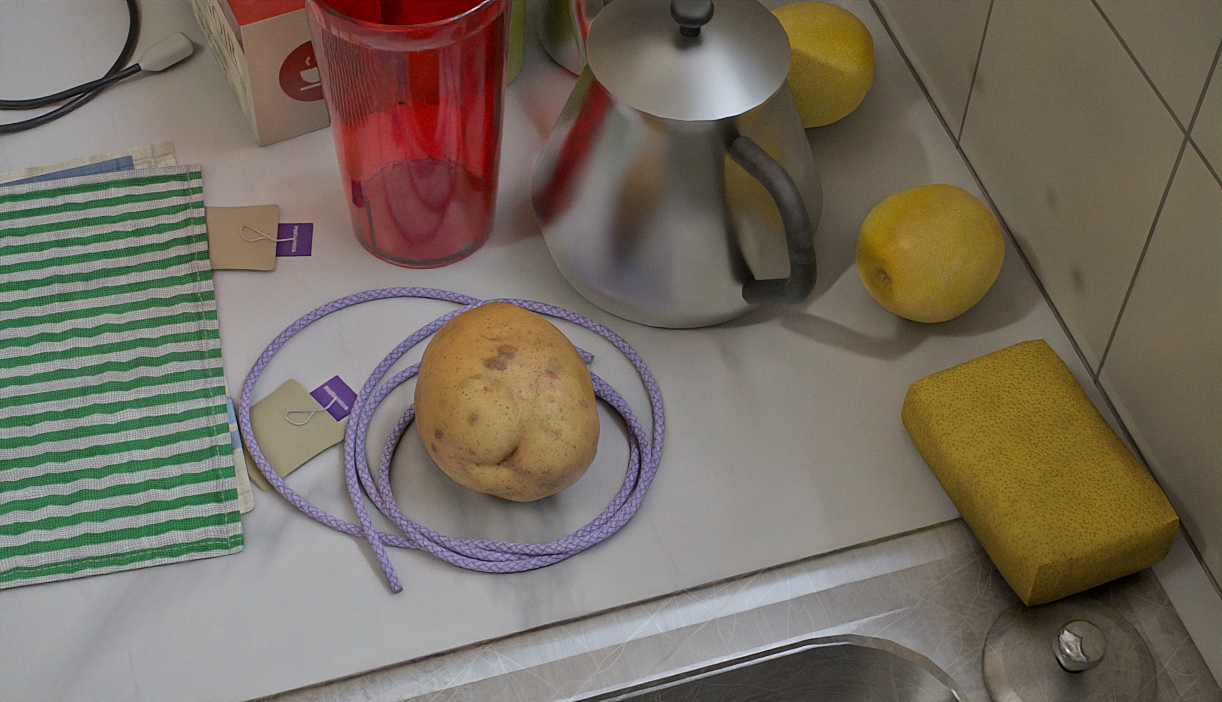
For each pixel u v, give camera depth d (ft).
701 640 2.425
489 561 2.490
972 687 2.394
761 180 2.467
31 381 2.648
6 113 2.989
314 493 2.558
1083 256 2.671
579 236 2.666
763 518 2.553
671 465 2.603
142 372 2.663
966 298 2.665
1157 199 2.435
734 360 2.720
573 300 2.781
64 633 2.414
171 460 2.571
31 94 3.016
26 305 2.733
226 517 2.518
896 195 2.697
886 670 2.467
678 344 2.735
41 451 2.575
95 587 2.458
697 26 2.503
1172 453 2.547
